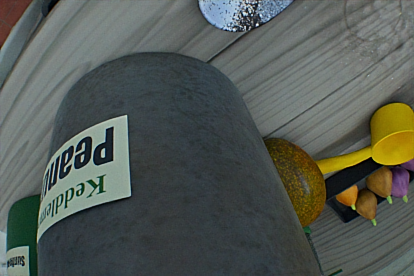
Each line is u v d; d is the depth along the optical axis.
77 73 0.204
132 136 0.148
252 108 0.269
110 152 0.142
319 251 0.518
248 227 0.125
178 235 0.114
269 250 0.121
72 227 0.123
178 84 0.181
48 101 0.215
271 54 0.229
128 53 0.202
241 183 0.142
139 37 0.195
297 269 0.122
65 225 0.126
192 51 0.213
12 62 0.607
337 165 0.324
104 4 0.171
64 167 0.150
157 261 0.106
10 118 0.215
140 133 0.150
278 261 0.119
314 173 0.279
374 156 0.314
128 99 0.167
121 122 0.155
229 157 0.152
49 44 0.180
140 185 0.129
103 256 0.109
